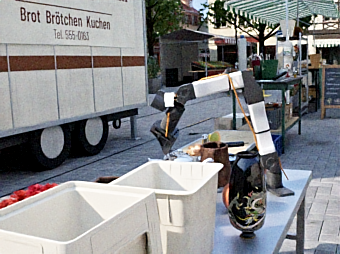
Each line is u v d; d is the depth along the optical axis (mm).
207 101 11454
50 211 744
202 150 1546
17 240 546
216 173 1010
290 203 1403
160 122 1557
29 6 3673
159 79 15651
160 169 1093
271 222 1241
